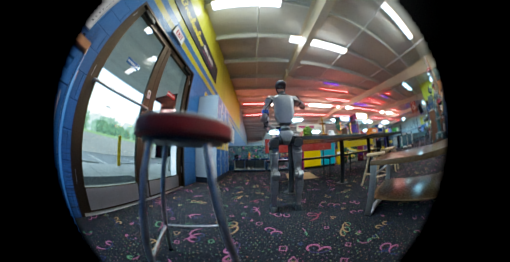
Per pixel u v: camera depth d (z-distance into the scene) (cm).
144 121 20.8
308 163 357.3
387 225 23.0
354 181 138.4
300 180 101.9
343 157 154.7
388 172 65.2
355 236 34.0
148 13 55.4
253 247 49.0
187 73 193.1
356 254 20.1
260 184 213.9
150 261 11.5
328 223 60.3
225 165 298.3
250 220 83.8
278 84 119.5
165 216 37.1
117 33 33.7
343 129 172.4
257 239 57.2
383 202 49.5
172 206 92.7
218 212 26.6
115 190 51.4
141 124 20.9
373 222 35.8
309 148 234.5
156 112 21.5
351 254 22.2
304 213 85.9
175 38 128.3
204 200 125.0
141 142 97.9
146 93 102.5
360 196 83.3
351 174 185.7
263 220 82.9
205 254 39.2
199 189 169.0
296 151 109.9
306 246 43.1
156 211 72.9
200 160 225.7
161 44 111.6
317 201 106.1
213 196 27.8
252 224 77.1
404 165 95.7
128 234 27.8
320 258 29.8
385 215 33.1
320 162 355.9
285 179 244.0
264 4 190.8
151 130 21.4
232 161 424.6
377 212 42.9
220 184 212.6
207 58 274.7
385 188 49.6
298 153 108.4
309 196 126.0
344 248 29.3
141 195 19.8
